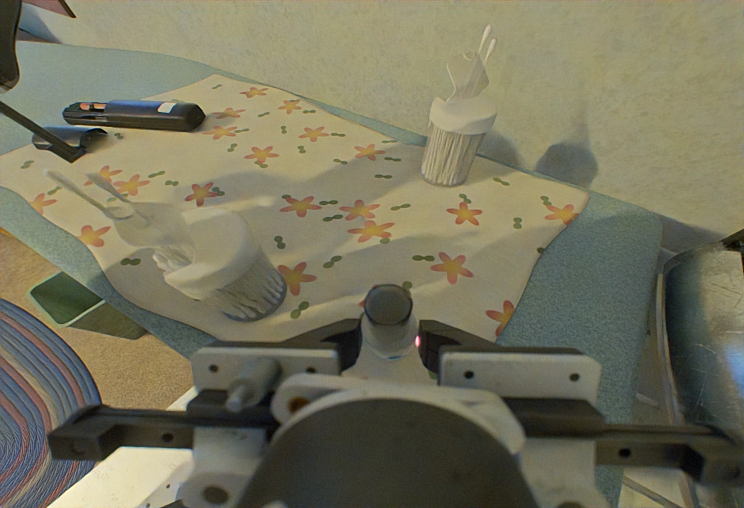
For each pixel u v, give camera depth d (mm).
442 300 230
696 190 331
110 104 339
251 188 298
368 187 303
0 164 309
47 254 250
